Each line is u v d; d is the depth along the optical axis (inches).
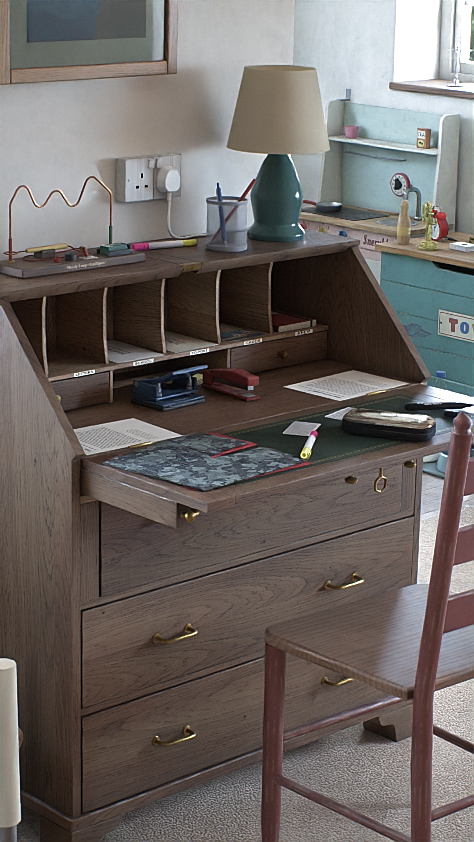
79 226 150.76
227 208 152.90
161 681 140.76
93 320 145.91
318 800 134.80
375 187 299.59
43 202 147.91
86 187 150.44
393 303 276.95
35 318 141.70
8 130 144.31
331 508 149.43
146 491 126.97
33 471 134.19
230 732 146.88
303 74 151.90
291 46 162.14
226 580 143.19
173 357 149.12
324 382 153.06
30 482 134.66
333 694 154.14
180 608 140.55
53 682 136.59
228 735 146.79
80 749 136.79
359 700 156.50
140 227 155.00
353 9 298.33
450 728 163.48
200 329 154.41
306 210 297.61
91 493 131.26
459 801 130.05
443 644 133.72
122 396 147.65
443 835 144.70
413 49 296.47
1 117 143.64
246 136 152.55
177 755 143.47
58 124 147.35
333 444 135.99
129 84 151.23
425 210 270.65
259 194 155.09
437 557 122.12
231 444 134.68
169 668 141.04
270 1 159.49
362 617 138.43
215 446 134.11
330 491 148.95
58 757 137.66
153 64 151.32
